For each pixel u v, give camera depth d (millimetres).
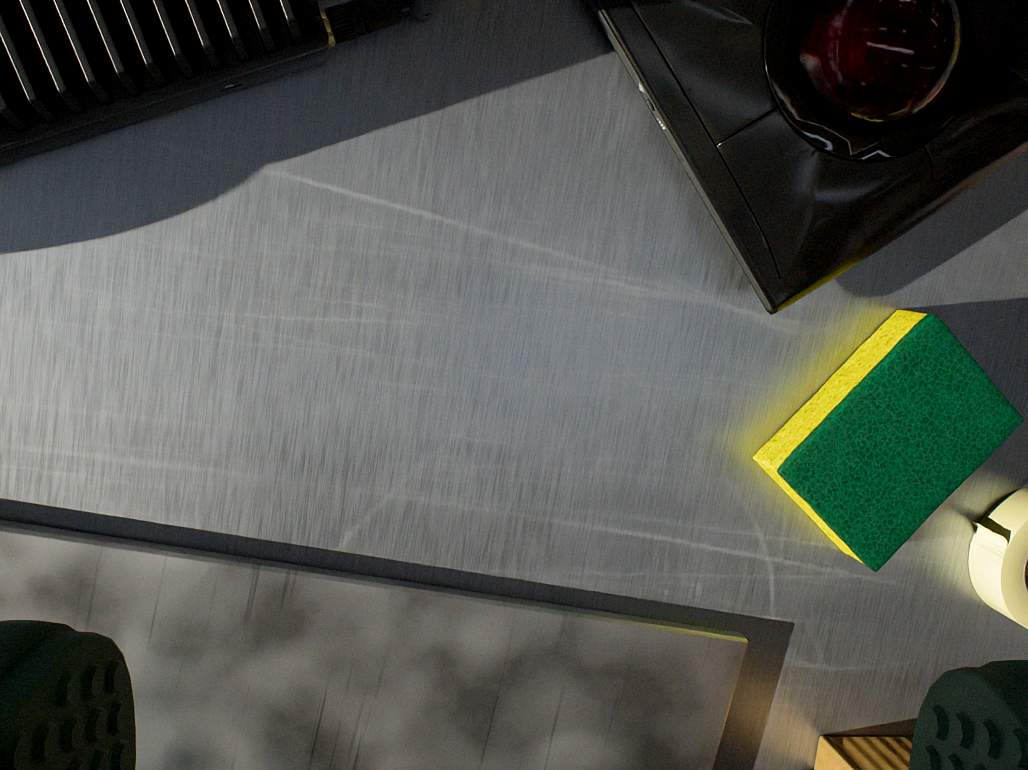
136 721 324
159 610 319
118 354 311
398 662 338
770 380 357
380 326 325
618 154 331
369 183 316
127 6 251
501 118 321
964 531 385
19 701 71
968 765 82
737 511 364
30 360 306
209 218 309
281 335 320
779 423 361
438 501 340
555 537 352
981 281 367
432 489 339
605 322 341
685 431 354
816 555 374
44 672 75
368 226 319
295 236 315
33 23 247
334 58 307
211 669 326
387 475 335
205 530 326
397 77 312
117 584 314
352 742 340
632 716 360
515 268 331
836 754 376
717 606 370
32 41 257
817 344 358
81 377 310
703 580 366
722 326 349
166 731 326
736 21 303
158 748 327
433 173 320
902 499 350
